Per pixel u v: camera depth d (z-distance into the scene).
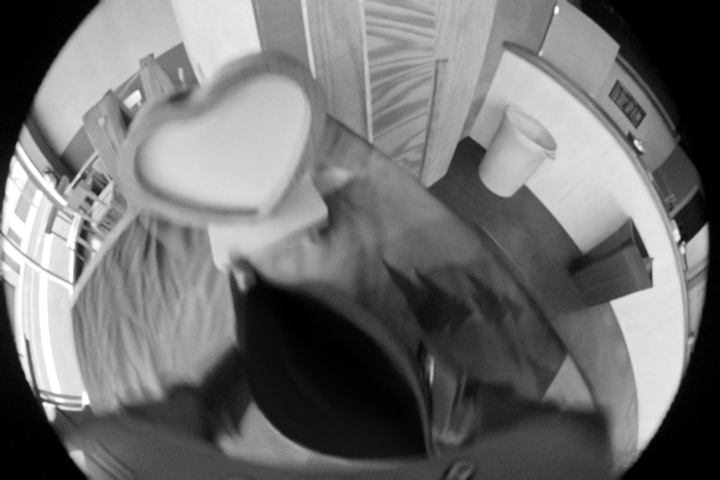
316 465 0.119
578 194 1.170
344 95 0.541
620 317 1.012
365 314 0.083
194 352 0.153
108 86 0.877
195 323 0.164
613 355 0.907
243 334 0.074
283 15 0.312
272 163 0.148
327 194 0.220
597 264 0.952
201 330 0.162
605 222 1.005
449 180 1.599
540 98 1.006
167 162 0.097
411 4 0.346
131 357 0.138
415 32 0.438
